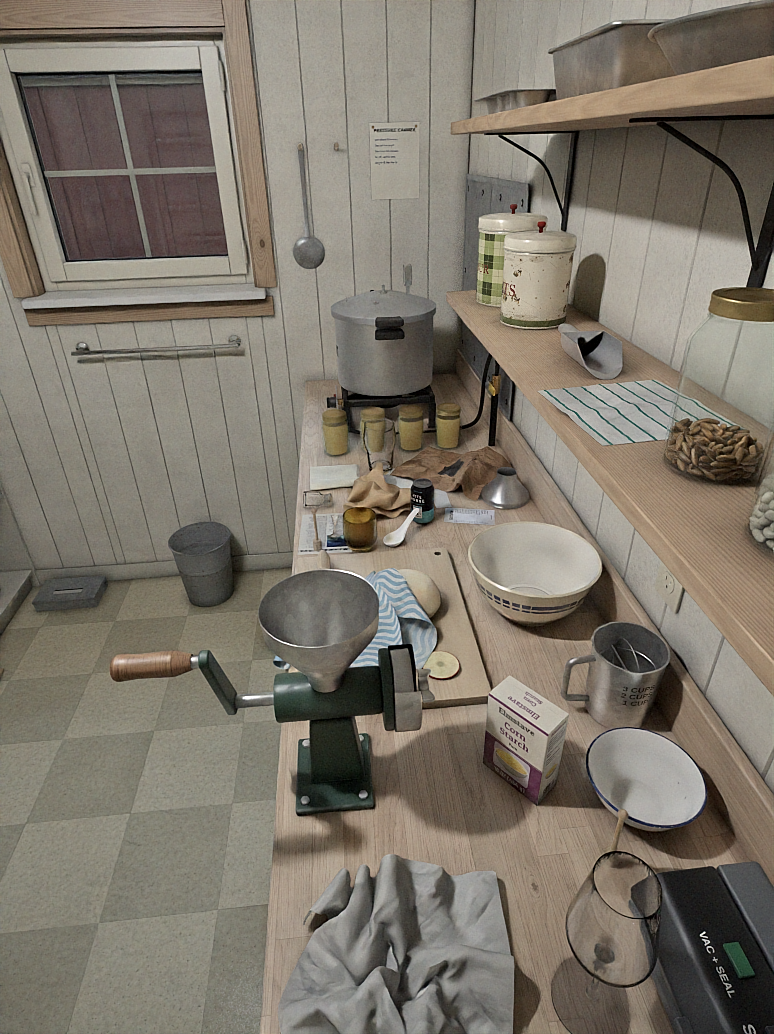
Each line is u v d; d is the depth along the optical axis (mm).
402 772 912
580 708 1007
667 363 945
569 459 1380
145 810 1857
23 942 1552
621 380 883
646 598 1063
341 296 2322
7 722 2158
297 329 2369
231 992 1450
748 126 731
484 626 1184
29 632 2564
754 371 750
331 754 855
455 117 2064
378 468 1627
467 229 2170
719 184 792
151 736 2092
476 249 2058
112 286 2306
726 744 824
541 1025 646
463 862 795
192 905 1619
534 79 1443
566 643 1139
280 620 792
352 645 703
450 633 1140
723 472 600
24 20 1823
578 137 1216
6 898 1645
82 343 2314
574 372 918
